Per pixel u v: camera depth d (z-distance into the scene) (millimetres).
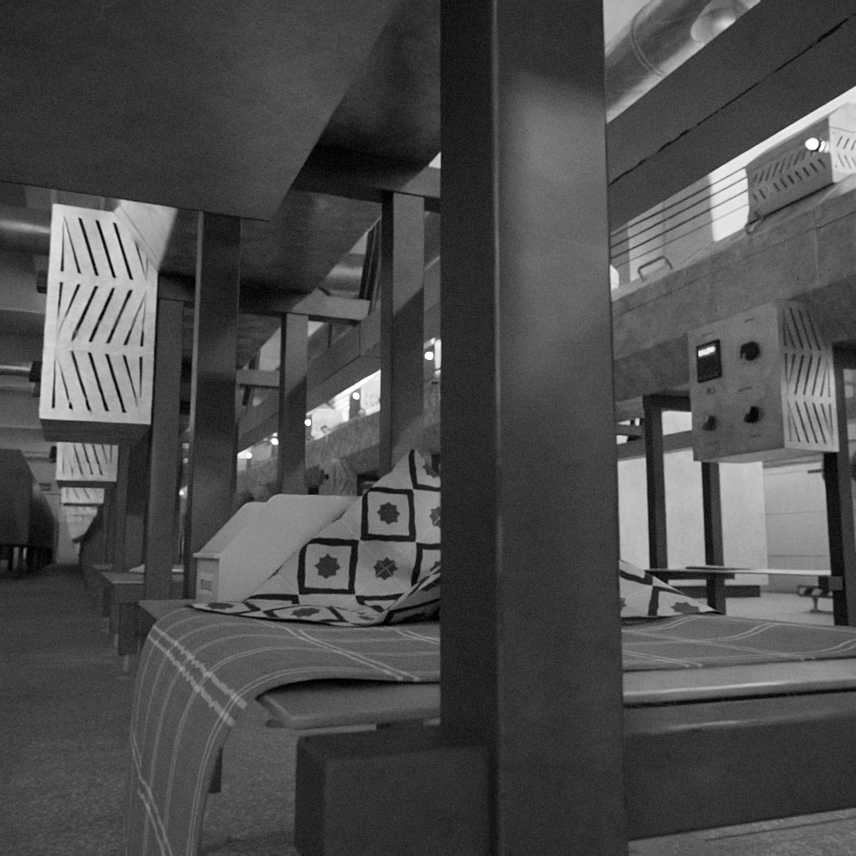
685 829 243
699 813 245
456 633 246
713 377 2078
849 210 1829
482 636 231
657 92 708
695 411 2143
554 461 236
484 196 245
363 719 247
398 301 955
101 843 823
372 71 800
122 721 1413
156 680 447
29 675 1937
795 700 291
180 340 1387
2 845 818
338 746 220
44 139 416
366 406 5319
